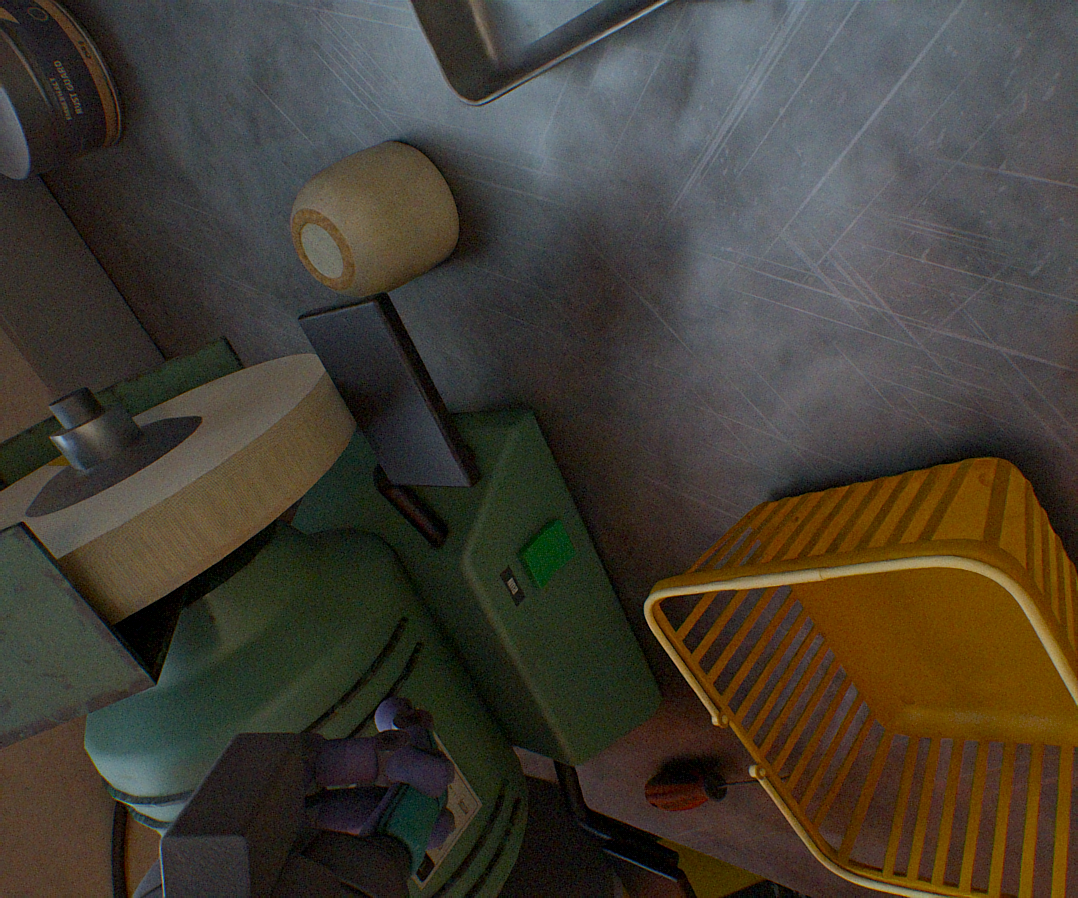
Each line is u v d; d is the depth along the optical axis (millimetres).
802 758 327
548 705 392
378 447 302
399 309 403
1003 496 231
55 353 549
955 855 406
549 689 393
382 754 196
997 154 212
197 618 304
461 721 367
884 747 353
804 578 233
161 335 586
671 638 298
